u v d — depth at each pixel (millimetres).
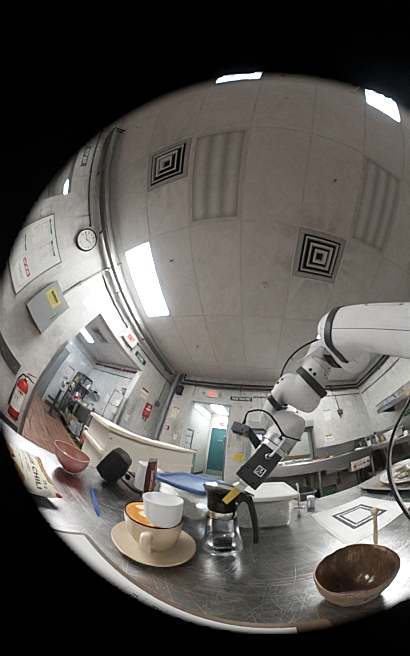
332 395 2851
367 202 588
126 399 1241
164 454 753
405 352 92
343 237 965
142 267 1005
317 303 1626
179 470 843
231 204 734
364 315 137
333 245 1055
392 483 78
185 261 1113
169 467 740
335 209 744
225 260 1185
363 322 136
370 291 1419
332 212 776
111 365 2502
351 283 1373
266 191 655
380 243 913
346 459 1417
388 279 1236
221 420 5130
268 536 110
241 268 1272
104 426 355
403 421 1487
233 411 2425
